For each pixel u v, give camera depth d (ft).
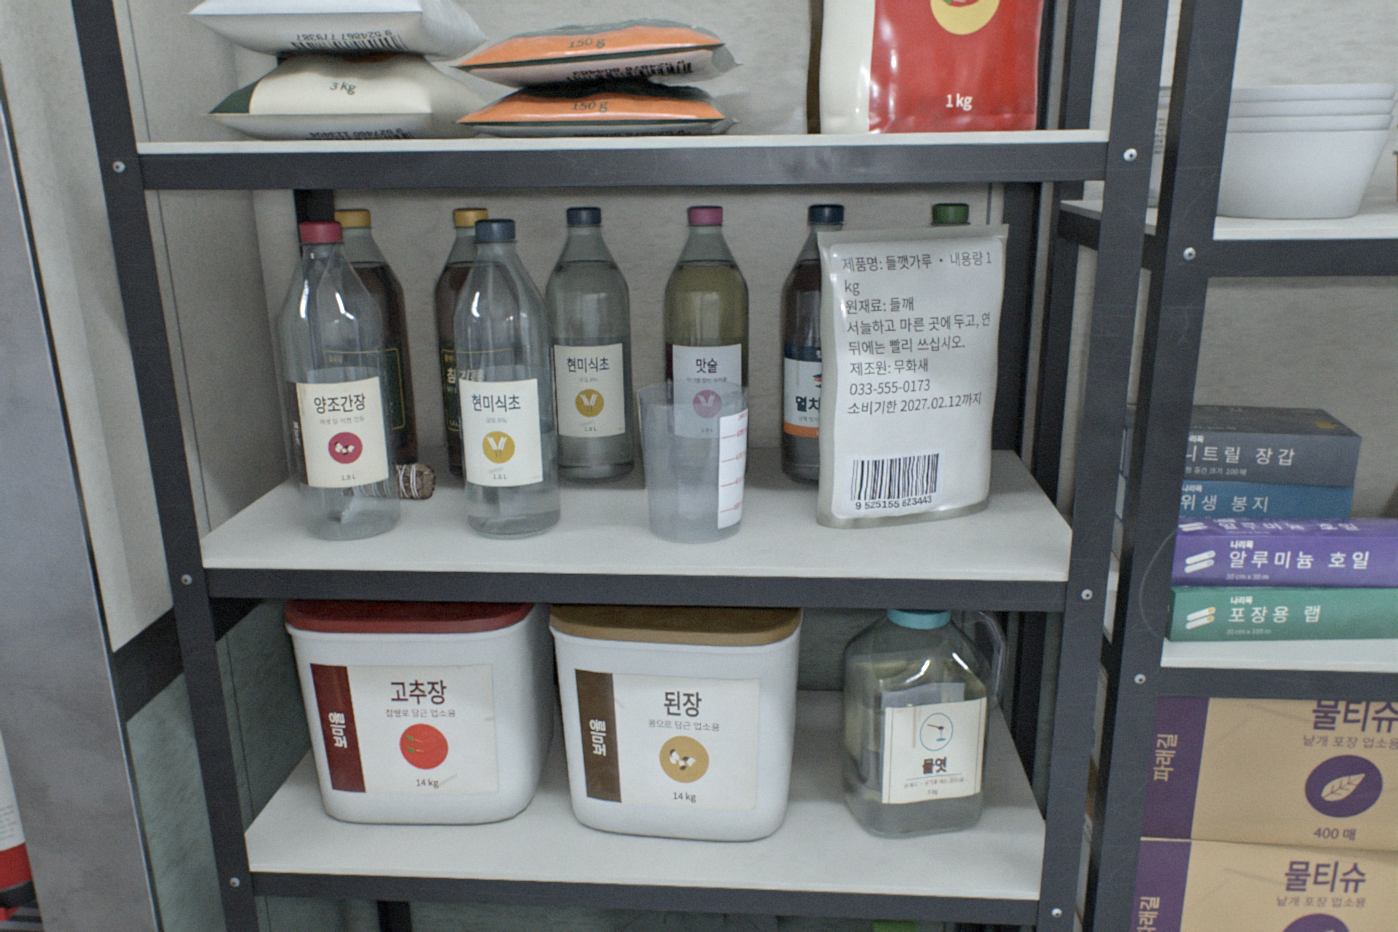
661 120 3.140
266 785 4.726
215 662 3.622
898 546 3.553
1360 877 3.898
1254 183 3.261
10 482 3.419
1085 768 3.503
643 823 3.944
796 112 4.304
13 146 3.131
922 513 3.752
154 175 3.175
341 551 3.578
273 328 4.718
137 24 3.745
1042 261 4.402
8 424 3.362
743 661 3.680
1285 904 3.941
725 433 3.497
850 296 3.504
